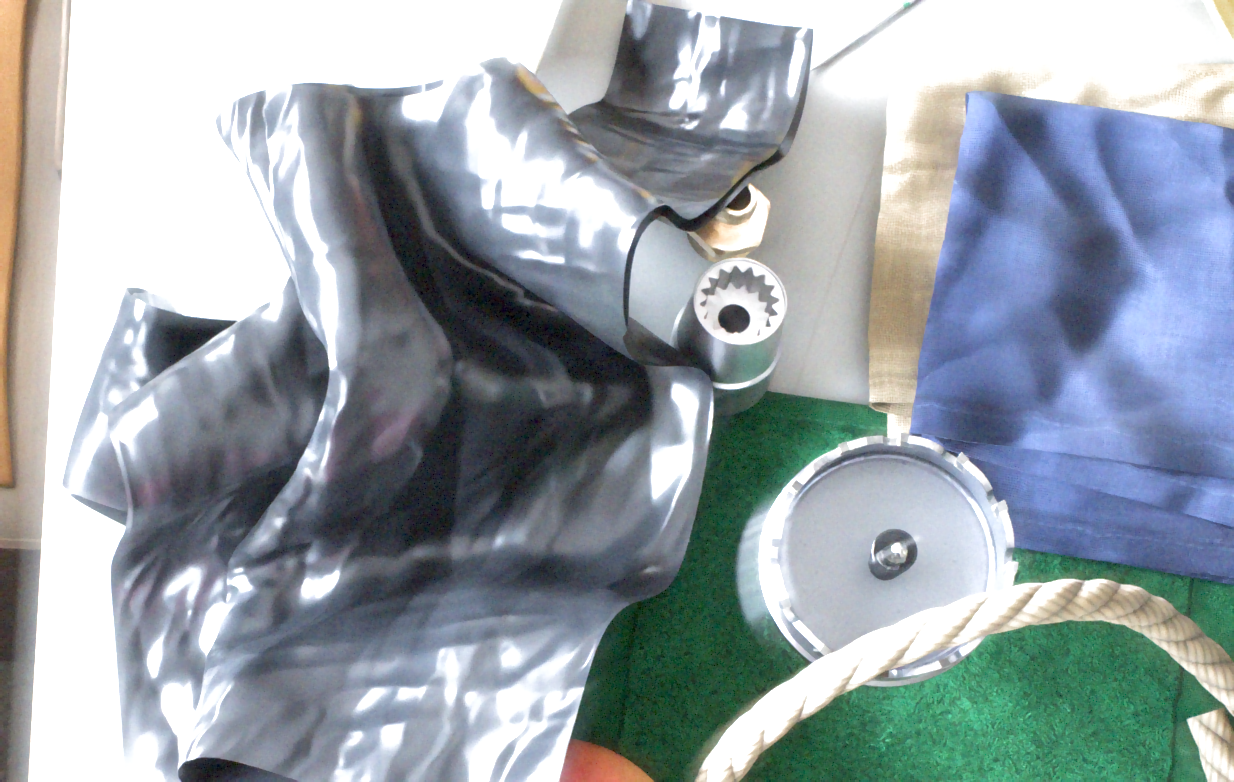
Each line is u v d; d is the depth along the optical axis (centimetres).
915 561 85.0
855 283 91.6
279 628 89.1
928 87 91.2
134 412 84.4
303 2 92.3
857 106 92.1
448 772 83.2
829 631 84.9
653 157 88.6
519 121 84.2
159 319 86.8
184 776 86.1
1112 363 90.4
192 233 91.6
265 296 91.5
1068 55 92.3
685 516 89.1
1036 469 90.0
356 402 83.5
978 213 90.3
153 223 91.7
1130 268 90.8
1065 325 90.6
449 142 85.8
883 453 85.2
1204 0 90.3
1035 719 90.1
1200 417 90.2
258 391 84.6
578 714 90.0
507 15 90.6
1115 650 90.3
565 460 88.7
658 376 88.8
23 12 120.6
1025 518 90.2
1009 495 90.2
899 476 85.3
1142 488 90.0
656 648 90.2
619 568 89.0
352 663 86.0
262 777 86.3
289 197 84.3
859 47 92.3
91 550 90.8
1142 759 90.0
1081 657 90.2
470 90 85.3
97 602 90.6
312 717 84.9
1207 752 89.1
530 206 84.0
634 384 88.1
